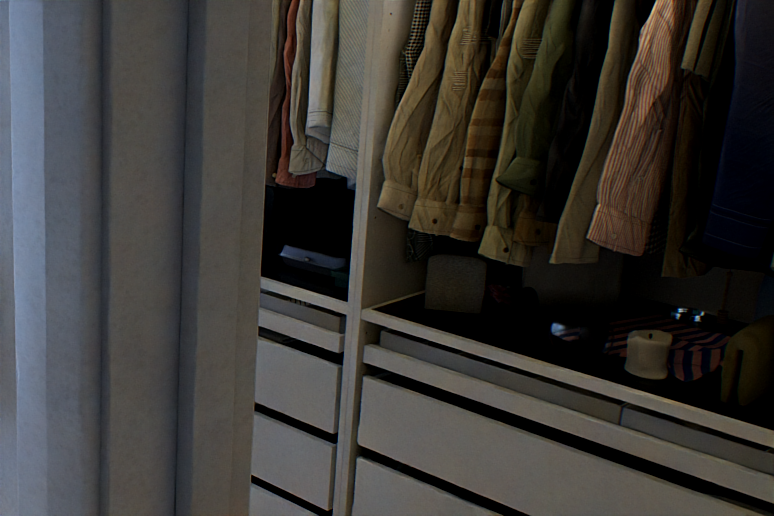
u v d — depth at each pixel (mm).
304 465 2703
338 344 2553
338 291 2772
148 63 506
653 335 2121
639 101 1968
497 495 2302
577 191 2087
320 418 2636
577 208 2100
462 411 2334
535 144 2103
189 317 550
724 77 1899
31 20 508
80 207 512
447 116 2256
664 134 2008
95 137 505
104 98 501
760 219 1845
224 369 567
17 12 515
